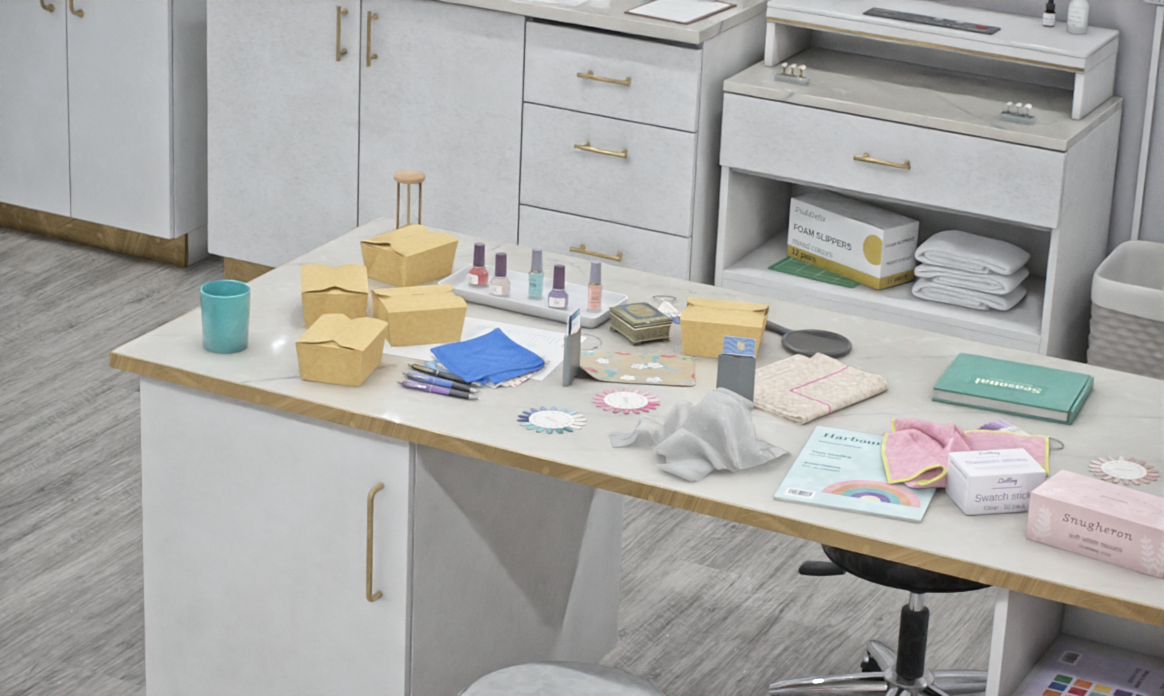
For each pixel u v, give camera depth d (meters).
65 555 5.398
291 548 4.263
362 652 4.260
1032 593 3.664
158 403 4.301
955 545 3.740
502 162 6.374
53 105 6.974
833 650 5.157
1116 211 6.227
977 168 5.882
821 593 5.385
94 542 5.460
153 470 4.347
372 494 4.118
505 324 4.471
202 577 4.367
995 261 6.048
